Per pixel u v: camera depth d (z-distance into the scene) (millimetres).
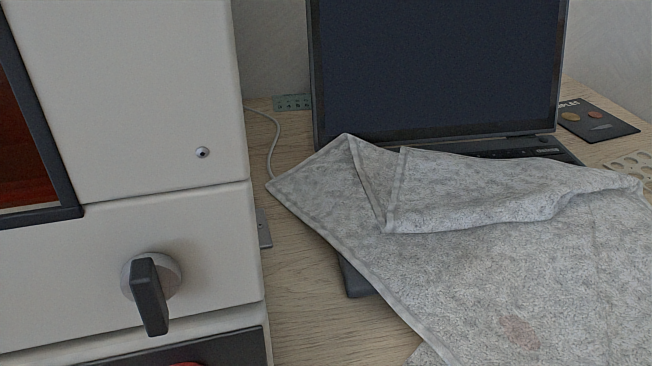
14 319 232
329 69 536
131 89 183
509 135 595
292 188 524
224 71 188
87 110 183
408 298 388
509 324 372
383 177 512
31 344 244
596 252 412
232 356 278
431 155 537
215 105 195
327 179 519
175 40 177
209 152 207
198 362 273
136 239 223
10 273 216
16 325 234
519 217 435
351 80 543
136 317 252
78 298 235
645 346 364
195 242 234
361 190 499
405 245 434
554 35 563
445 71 557
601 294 404
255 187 539
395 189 489
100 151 194
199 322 266
